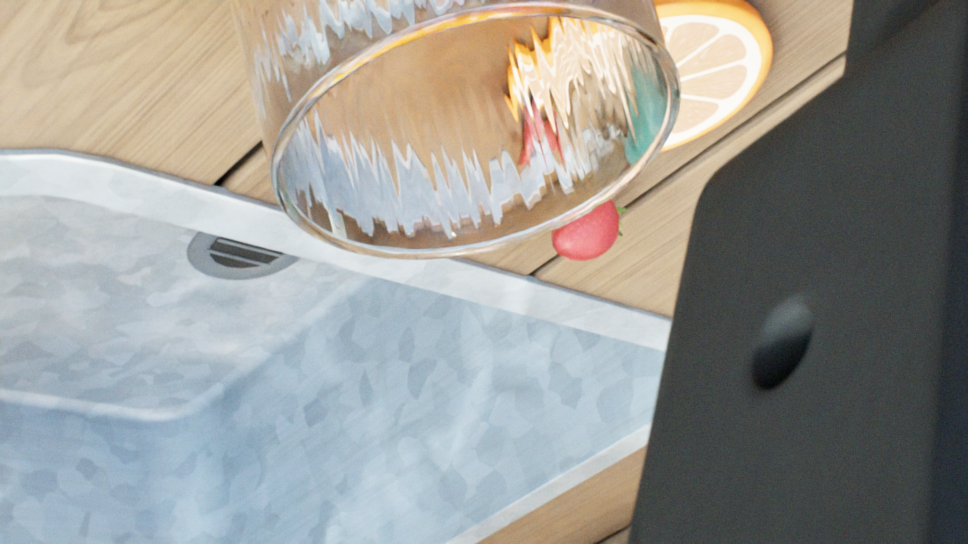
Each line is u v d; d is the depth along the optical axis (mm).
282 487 860
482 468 752
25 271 750
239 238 460
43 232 724
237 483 890
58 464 862
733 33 420
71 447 874
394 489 795
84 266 759
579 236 472
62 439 872
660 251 542
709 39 420
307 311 857
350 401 830
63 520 848
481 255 512
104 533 863
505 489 739
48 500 847
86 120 397
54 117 393
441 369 783
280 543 854
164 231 749
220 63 389
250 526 876
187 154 421
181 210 439
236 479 891
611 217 478
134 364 863
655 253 542
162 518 896
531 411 735
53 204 706
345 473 824
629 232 523
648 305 579
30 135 397
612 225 478
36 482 846
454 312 782
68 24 363
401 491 791
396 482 795
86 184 417
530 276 536
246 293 822
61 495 854
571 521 788
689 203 515
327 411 842
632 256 540
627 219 515
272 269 803
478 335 768
